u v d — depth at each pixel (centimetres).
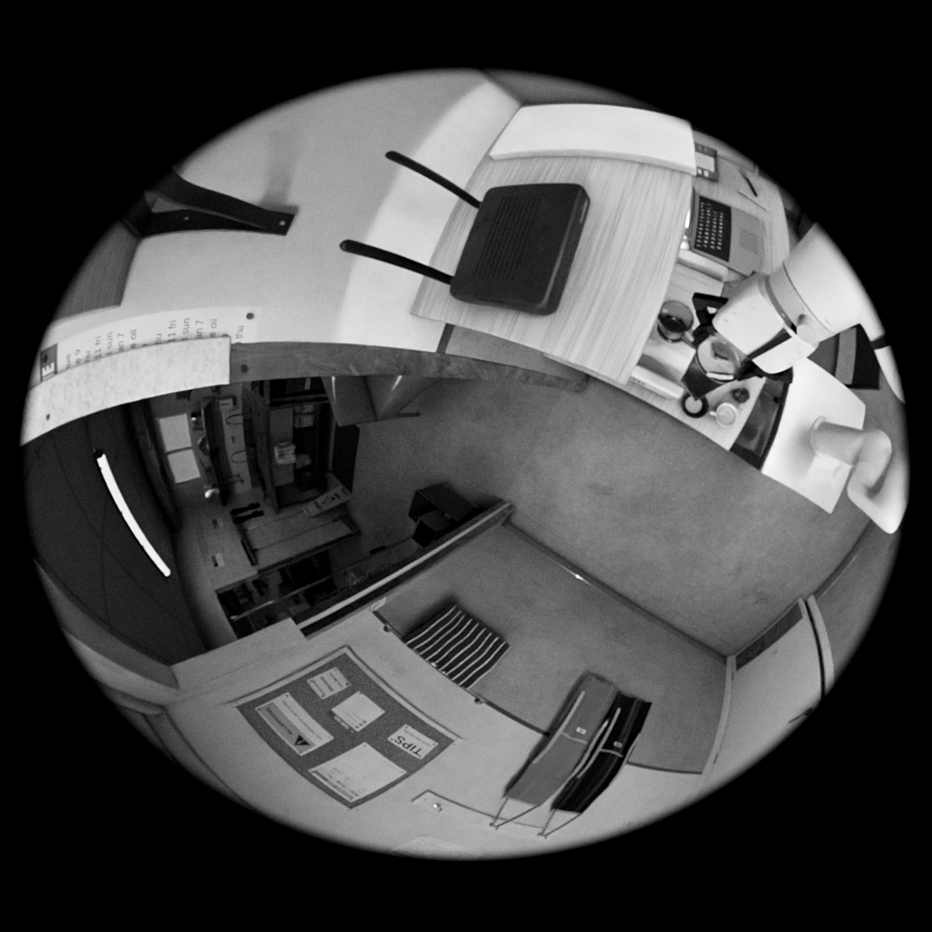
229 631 147.9
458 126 10.1
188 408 190.4
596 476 143.6
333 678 65.4
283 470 279.8
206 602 158.2
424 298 32.0
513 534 178.2
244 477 300.7
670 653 102.6
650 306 17.4
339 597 87.9
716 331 17.9
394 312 32.7
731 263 28.5
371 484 286.4
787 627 51.6
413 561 117.1
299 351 26.2
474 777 37.5
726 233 23.4
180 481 218.9
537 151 12.7
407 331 36.7
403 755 43.0
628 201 12.7
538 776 35.7
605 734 54.2
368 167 12.7
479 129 11.5
